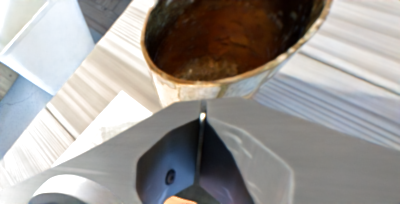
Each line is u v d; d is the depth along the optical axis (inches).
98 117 9.41
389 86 5.35
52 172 2.23
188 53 7.07
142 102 8.50
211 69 7.23
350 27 5.80
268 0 4.73
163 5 5.11
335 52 5.89
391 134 5.22
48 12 29.32
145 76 8.57
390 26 5.44
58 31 32.62
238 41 6.14
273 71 3.94
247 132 2.01
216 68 7.15
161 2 5.01
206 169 2.75
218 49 6.75
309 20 3.84
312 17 3.76
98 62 9.79
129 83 8.89
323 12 3.43
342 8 5.92
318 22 3.44
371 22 5.61
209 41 6.58
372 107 5.42
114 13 43.37
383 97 5.35
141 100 8.54
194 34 6.36
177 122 2.61
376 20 5.57
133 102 8.67
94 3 46.27
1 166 12.34
